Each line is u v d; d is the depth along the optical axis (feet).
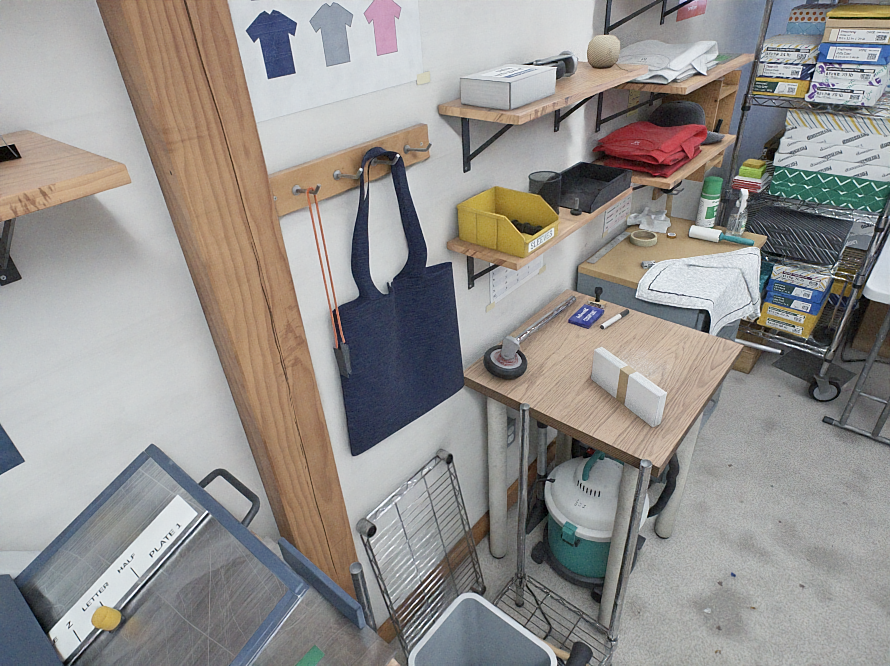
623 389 4.711
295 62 3.044
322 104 3.258
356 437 4.349
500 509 6.216
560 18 4.779
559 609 6.172
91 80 2.370
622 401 4.774
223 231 2.800
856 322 10.329
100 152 2.481
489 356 5.181
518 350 5.292
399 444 5.001
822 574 6.337
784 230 7.934
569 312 6.029
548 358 5.376
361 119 3.517
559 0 4.686
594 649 5.802
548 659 4.348
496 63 4.332
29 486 2.709
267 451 3.513
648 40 5.762
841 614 5.956
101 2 2.269
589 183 5.464
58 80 2.284
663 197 8.105
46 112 2.288
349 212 3.688
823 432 8.121
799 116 7.215
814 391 8.566
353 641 2.840
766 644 5.747
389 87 3.605
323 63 3.177
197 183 2.622
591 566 6.027
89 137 2.431
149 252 2.784
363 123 3.539
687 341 5.477
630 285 6.157
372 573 5.356
